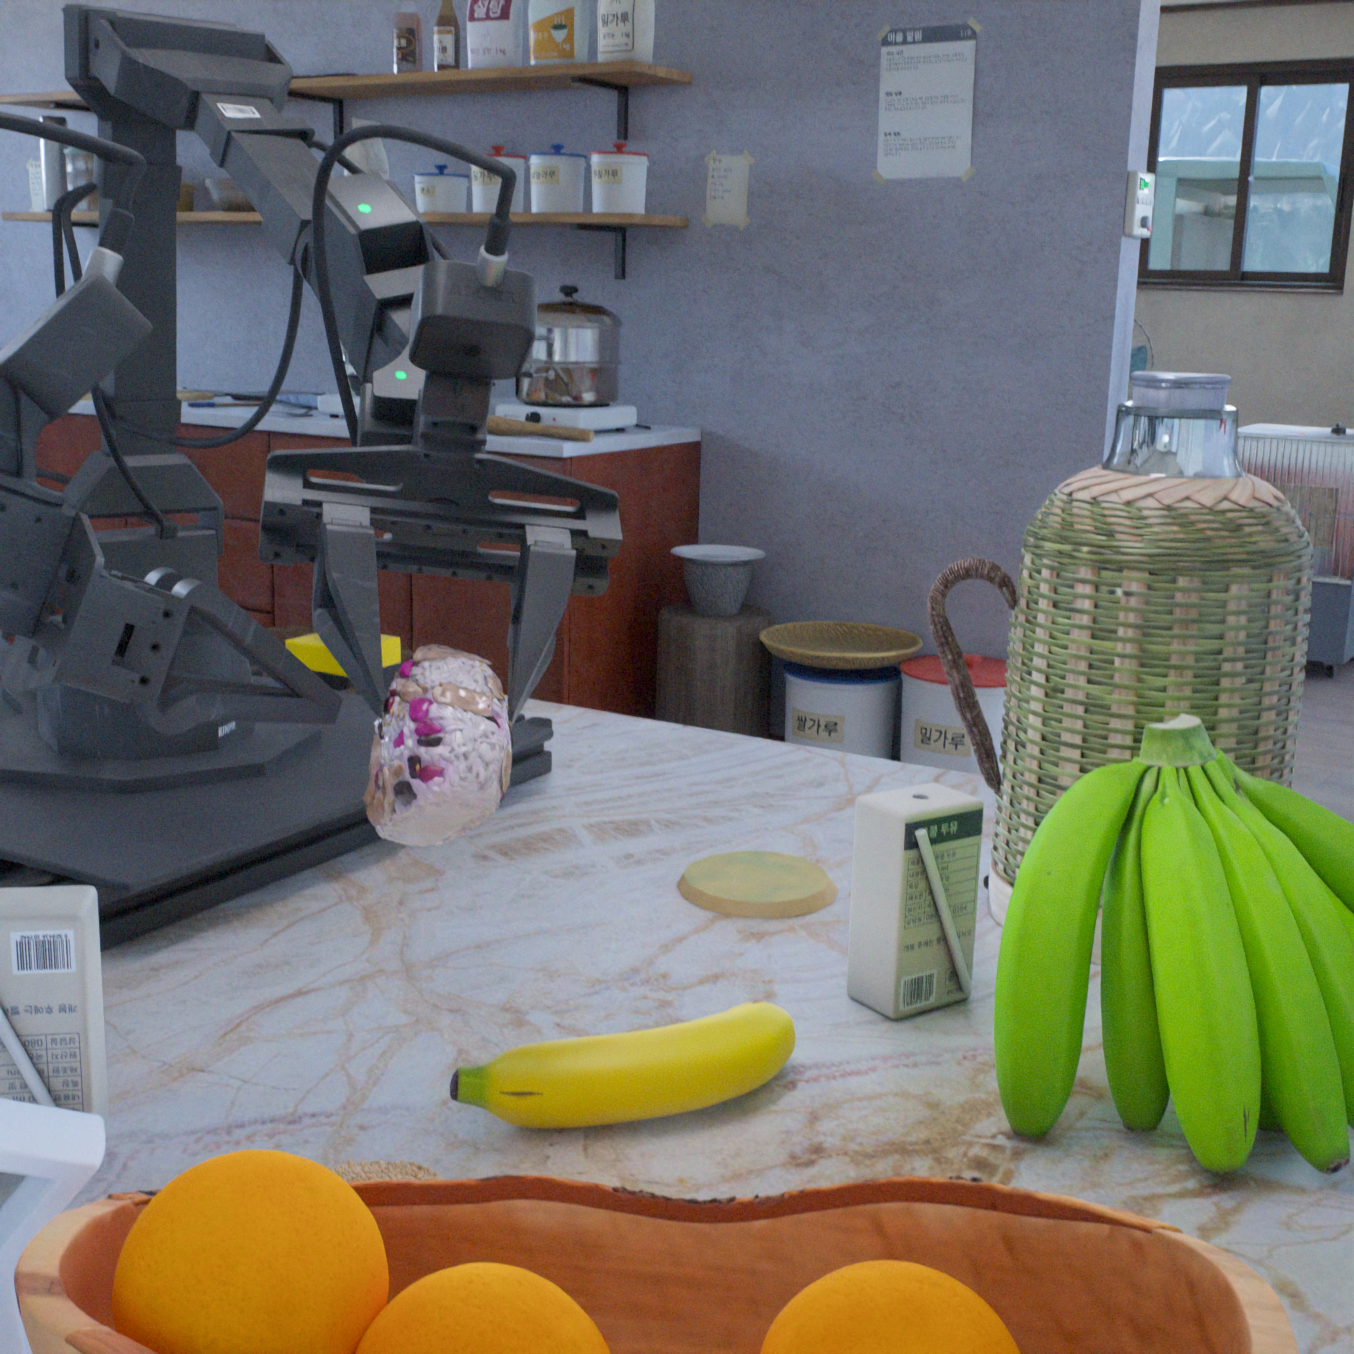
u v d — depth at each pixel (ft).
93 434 14.032
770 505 12.782
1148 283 23.756
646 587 12.627
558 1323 1.504
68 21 3.127
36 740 3.571
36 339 1.844
